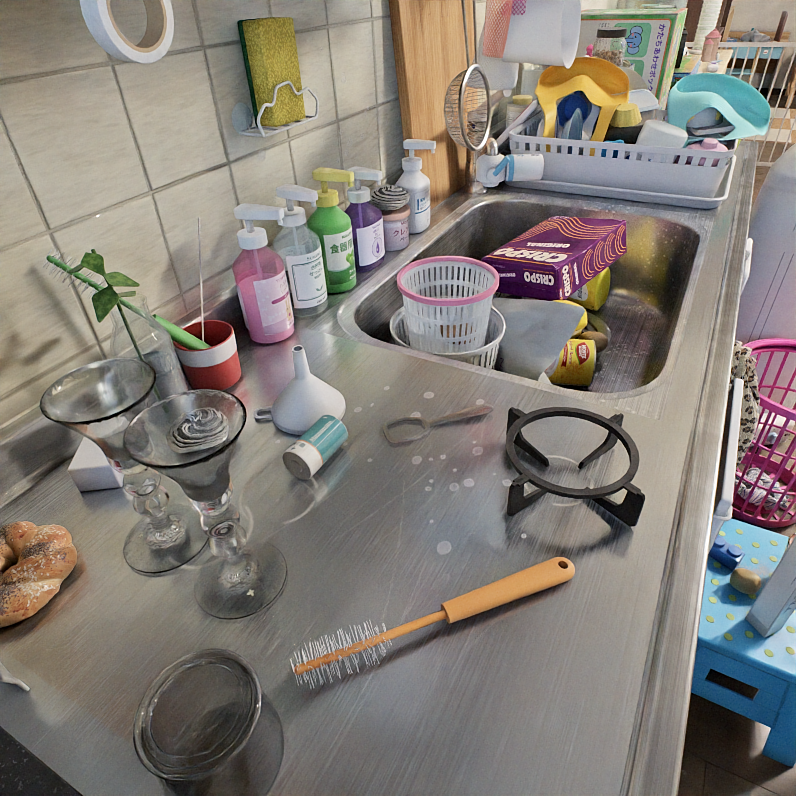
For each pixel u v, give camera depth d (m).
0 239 0.476
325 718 0.356
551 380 0.898
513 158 0.891
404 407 0.606
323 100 0.801
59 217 0.515
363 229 0.834
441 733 0.346
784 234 1.362
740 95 1.185
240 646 0.397
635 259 1.091
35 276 0.510
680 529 0.458
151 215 0.601
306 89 0.690
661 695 0.354
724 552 1.095
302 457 0.501
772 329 1.494
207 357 0.605
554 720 0.350
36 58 0.464
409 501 0.499
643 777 0.319
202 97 0.619
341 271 0.804
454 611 0.393
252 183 0.720
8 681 0.361
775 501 1.463
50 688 0.378
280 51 0.645
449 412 0.596
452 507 0.491
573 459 0.532
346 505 0.498
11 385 0.517
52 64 0.476
